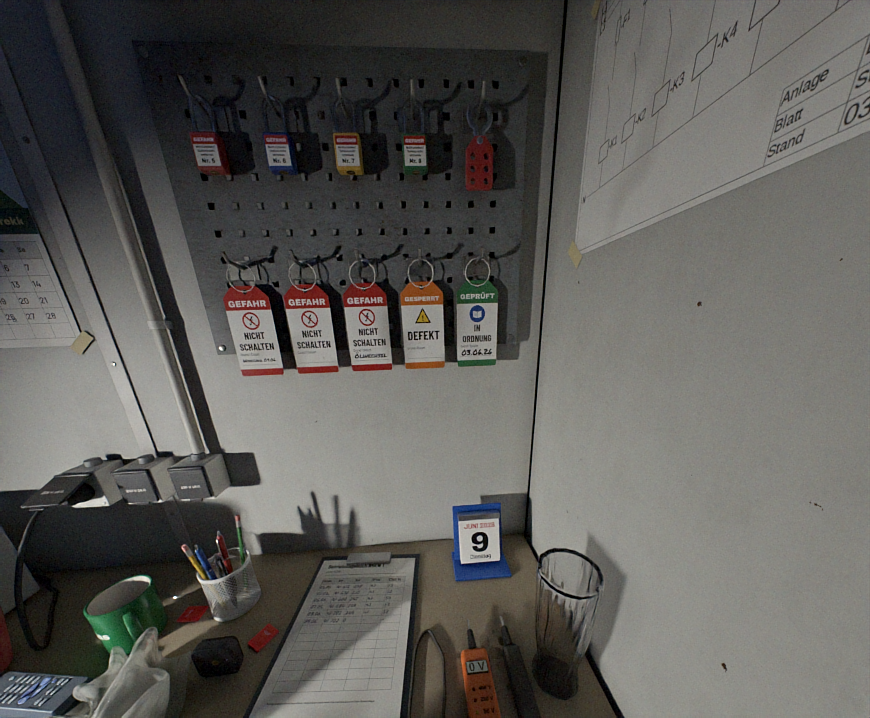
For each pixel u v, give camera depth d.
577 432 0.469
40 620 0.552
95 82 0.420
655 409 0.311
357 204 0.491
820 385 0.182
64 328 0.514
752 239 0.214
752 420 0.220
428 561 0.658
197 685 0.442
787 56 0.188
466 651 0.453
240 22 0.412
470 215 0.490
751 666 0.230
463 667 0.435
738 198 0.221
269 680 0.440
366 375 0.584
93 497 0.561
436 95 0.437
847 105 0.164
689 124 0.255
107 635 0.465
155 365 0.547
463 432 0.640
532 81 0.457
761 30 0.201
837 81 0.167
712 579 0.258
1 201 0.452
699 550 0.269
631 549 0.359
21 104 0.419
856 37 0.159
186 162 0.439
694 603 0.277
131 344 0.533
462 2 0.423
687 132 0.258
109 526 0.646
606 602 0.417
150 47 0.398
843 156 0.167
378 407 0.607
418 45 0.434
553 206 0.507
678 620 0.296
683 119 0.261
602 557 0.420
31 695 0.418
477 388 0.610
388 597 0.569
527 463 0.677
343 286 0.510
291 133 0.438
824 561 0.184
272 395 0.582
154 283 0.505
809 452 0.188
